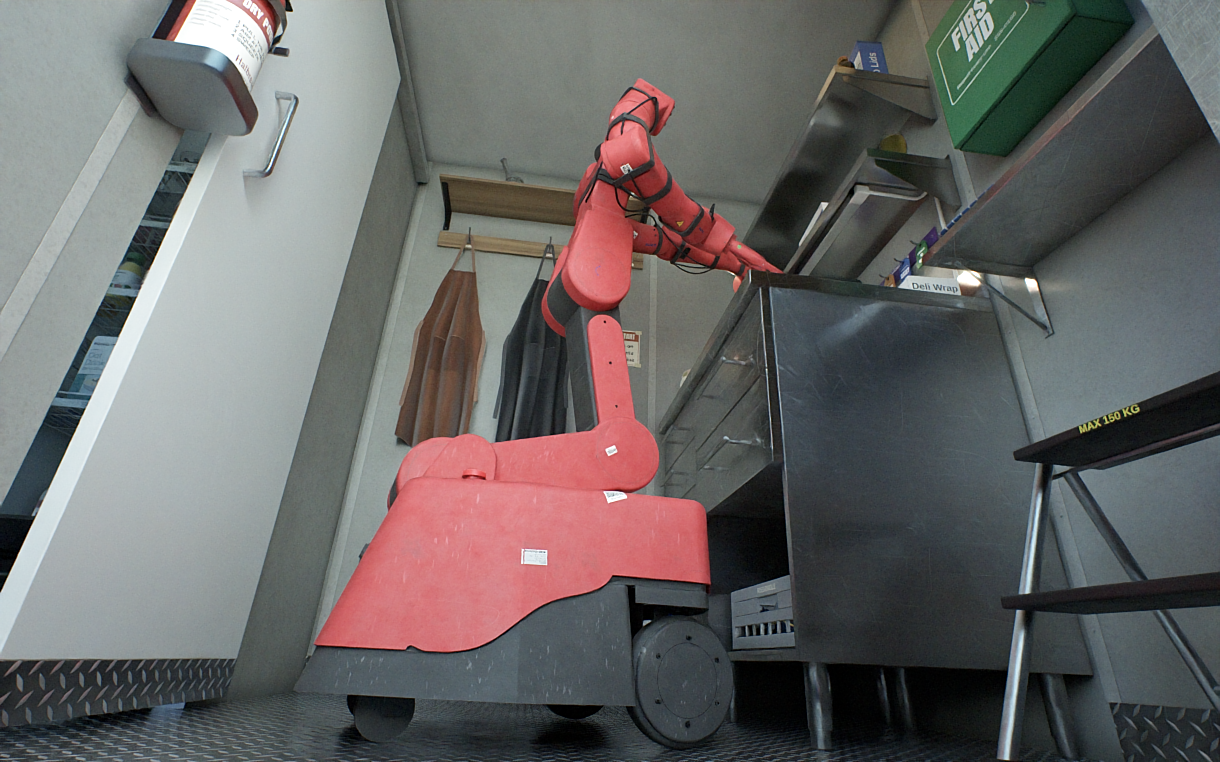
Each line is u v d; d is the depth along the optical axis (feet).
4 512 4.837
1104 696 3.276
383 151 6.469
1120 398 3.352
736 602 4.730
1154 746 2.989
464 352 6.959
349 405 6.176
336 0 4.570
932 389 4.009
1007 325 4.245
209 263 3.247
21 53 2.171
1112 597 2.088
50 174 2.339
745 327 4.427
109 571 2.705
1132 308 3.334
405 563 2.873
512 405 6.873
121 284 5.215
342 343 5.792
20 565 2.310
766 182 8.429
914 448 3.800
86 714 2.647
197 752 2.219
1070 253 3.777
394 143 6.843
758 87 7.172
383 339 7.084
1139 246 3.329
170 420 3.039
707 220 4.799
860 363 4.023
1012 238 3.812
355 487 6.316
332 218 4.922
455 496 3.102
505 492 3.127
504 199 7.728
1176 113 2.930
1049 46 3.634
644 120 4.167
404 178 7.413
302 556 5.278
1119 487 3.307
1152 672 3.039
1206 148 3.027
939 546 3.541
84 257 2.542
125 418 2.712
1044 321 3.912
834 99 5.731
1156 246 3.233
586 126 7.756
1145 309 3.259
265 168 3.512
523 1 6.385
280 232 4.034
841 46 6.668
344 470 6.209
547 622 2.787
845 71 5.391
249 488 3.942
